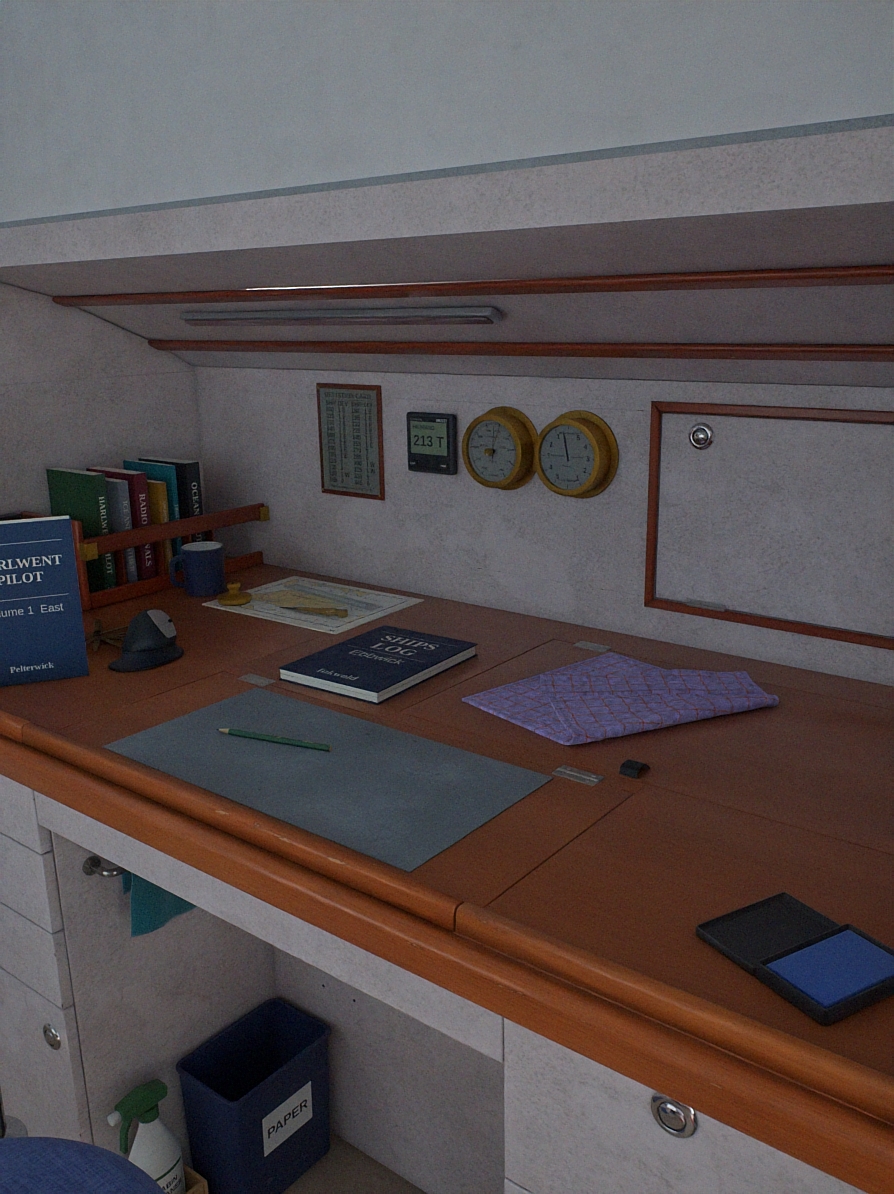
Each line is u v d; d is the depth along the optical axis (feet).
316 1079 5.556
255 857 3.462
